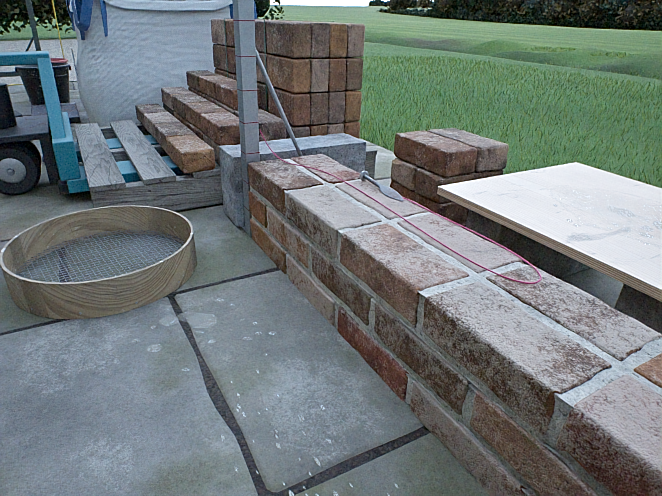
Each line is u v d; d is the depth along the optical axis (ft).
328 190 3.451
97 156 5.298
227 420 2.426
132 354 2.845
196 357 2.863
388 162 6.737
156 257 3.870
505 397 1.847
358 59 5.259
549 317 2.064
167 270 3.390
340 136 5.022
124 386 2.599
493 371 1.877
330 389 2.628
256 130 3.989
